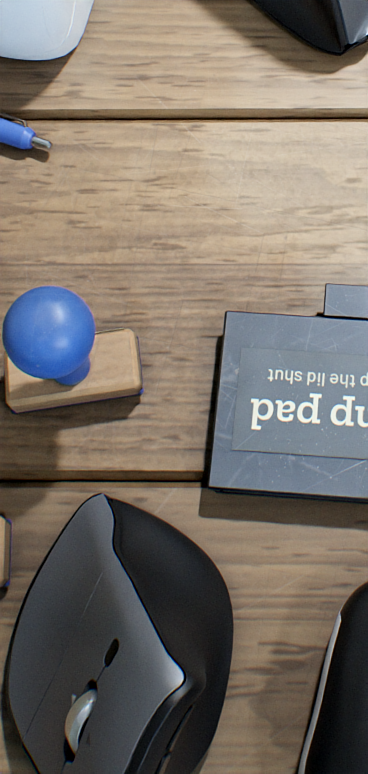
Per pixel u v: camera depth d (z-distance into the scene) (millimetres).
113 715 397
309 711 456
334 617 470
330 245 532
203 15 581
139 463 496
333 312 505
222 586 465
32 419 504
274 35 576
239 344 501
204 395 506
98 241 536
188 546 468
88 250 534
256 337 502
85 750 402
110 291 526
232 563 479
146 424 502
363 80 565
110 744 394
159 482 495
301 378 494
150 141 555
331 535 482
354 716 424
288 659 464
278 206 540
